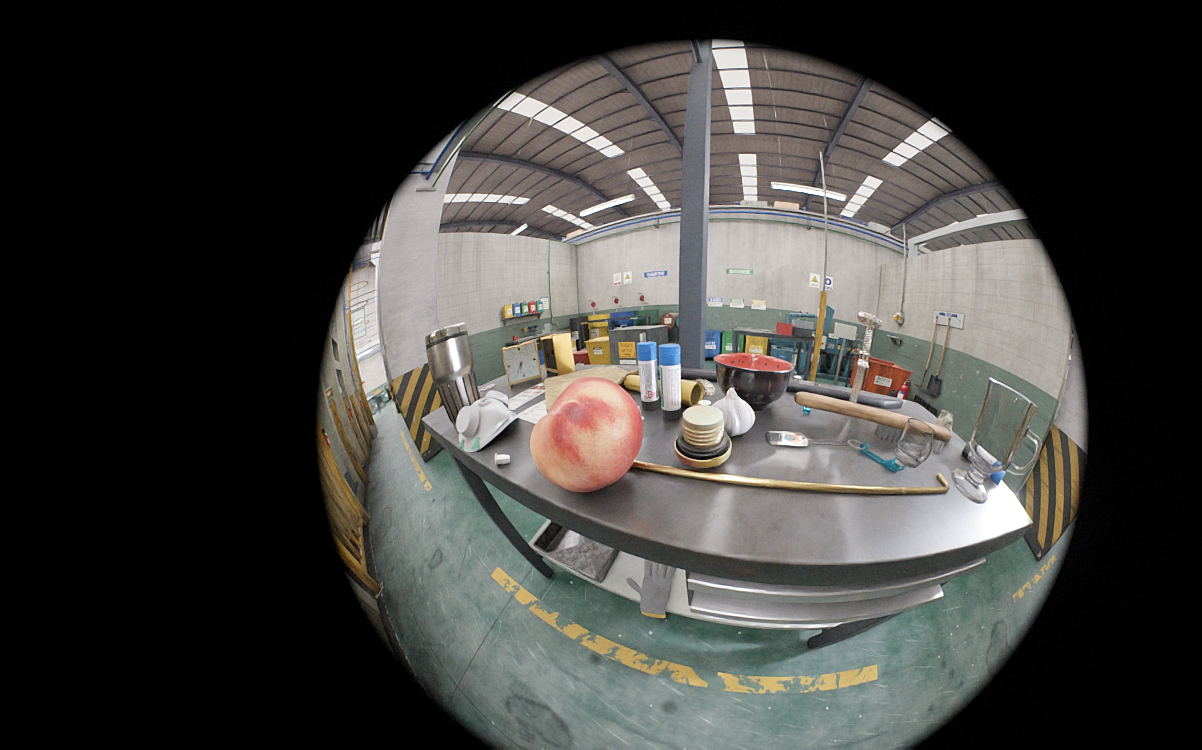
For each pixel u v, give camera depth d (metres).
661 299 4.488
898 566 0.103
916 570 0.103
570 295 4.499
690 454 0.181
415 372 0.924
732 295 4.151
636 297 4.561
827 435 0.257
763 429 0.267
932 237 1.528
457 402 0.206
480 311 2.315
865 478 0.182
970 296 1.001
